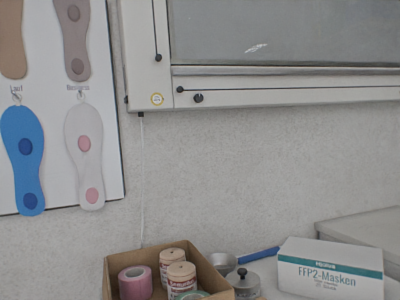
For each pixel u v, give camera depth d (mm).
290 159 860
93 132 647
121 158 681
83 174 644
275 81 718
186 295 524
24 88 604
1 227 624
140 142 709
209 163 774
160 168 731
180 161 747
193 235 775
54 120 627
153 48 613
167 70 627
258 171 826
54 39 615
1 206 607
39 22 603
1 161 601
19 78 599
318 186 903
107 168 672
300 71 726
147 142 714
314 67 754
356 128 935
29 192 614
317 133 885
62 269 673
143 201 693
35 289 657
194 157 759
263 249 854
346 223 875
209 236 791
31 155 609
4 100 594
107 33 649
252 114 805
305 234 901
